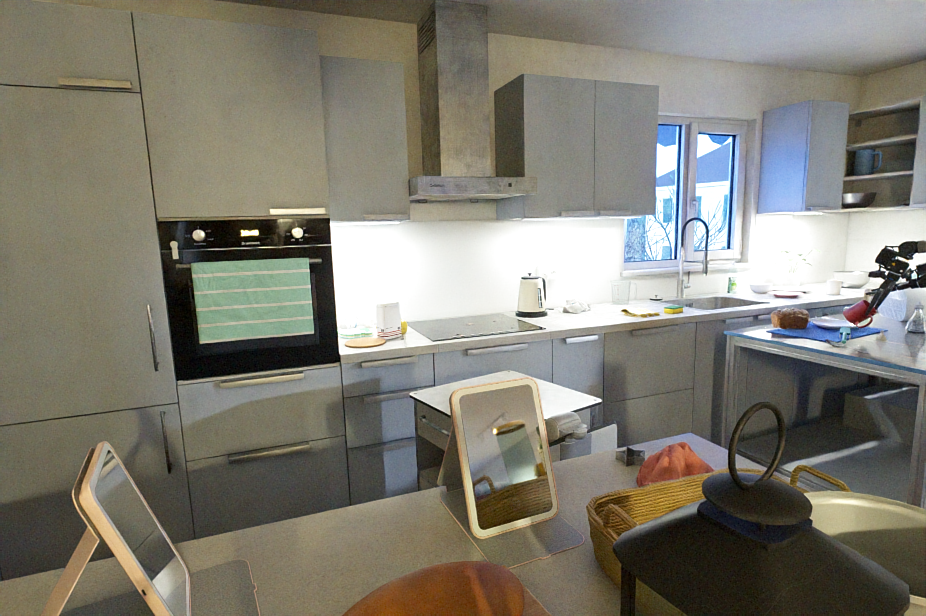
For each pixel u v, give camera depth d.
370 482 2.235
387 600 0.546
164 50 1.753
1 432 1.732
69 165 1.701
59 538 1.836
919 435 1.927
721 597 0.266
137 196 1.782
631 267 3.424
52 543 1.830
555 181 2.665
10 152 1.642
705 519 0.301
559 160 2.657
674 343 2.755
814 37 3.006
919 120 3.287
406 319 2.833
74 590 0.729
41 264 1.710
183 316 1.884
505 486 0.848
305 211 1.958
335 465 2.168
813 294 3.390
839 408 3.338
